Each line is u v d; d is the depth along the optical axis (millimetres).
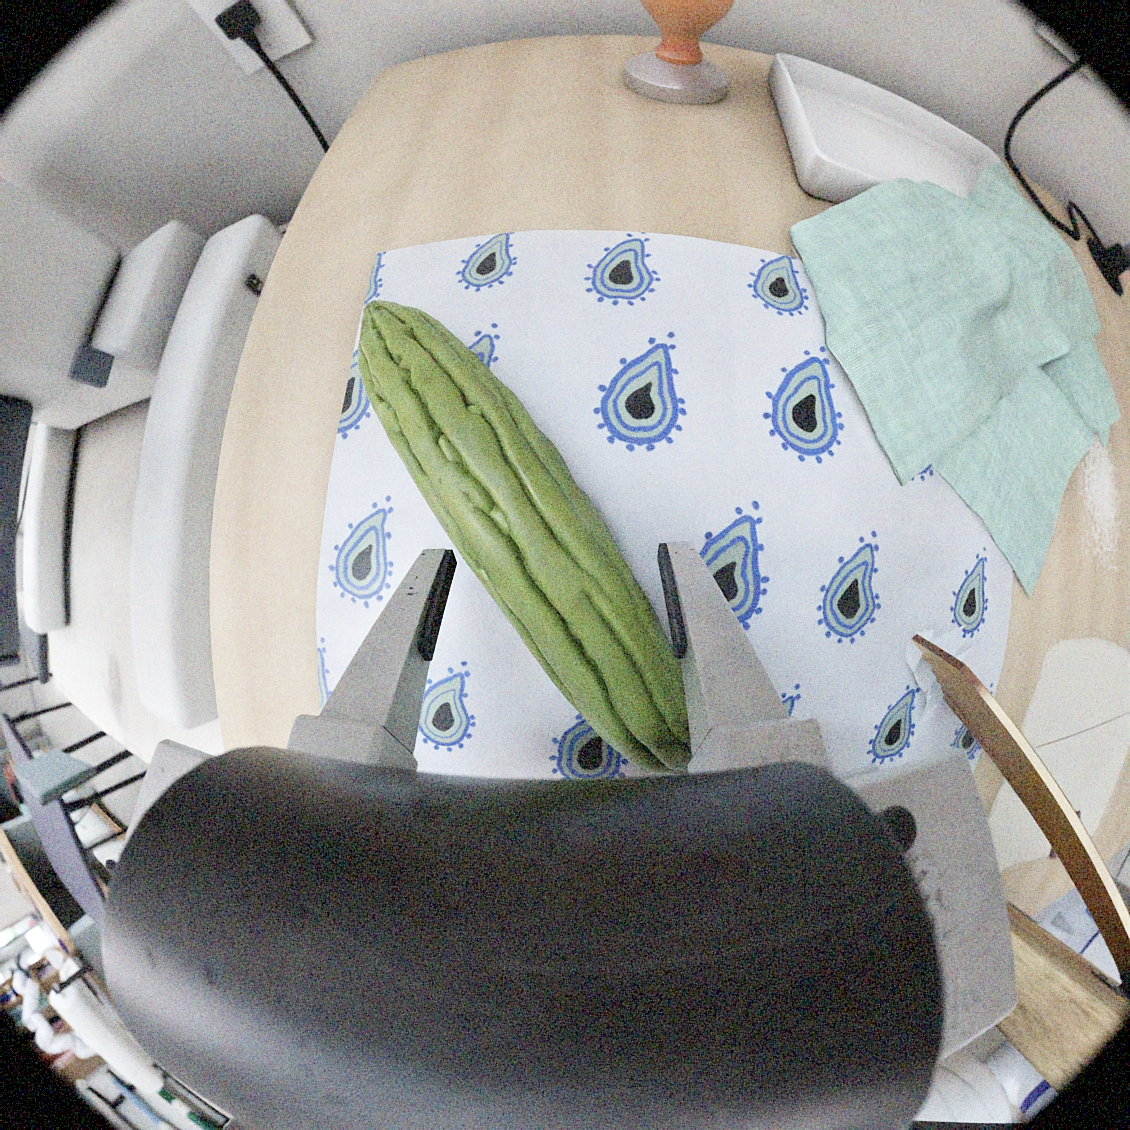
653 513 127
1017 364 103
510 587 94
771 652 122
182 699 231
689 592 91
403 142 136
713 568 125
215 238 222
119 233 207
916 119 93
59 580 320
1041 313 86
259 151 200
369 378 107
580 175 128
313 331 139
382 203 136
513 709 131
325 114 184
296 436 139
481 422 93
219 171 202
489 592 102
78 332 168
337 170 139
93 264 152
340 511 137
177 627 232
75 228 111
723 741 61
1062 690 107
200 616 255
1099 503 102
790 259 120
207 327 222
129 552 318
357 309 137
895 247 101
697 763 69
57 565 315
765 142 119
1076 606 107
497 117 131
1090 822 97
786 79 94
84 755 1318
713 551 125
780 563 122
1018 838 109
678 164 124
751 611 123
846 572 120
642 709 93
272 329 141
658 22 79
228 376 254
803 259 114
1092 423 87
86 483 333
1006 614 111
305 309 140
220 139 163
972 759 113
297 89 145
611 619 92
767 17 91
